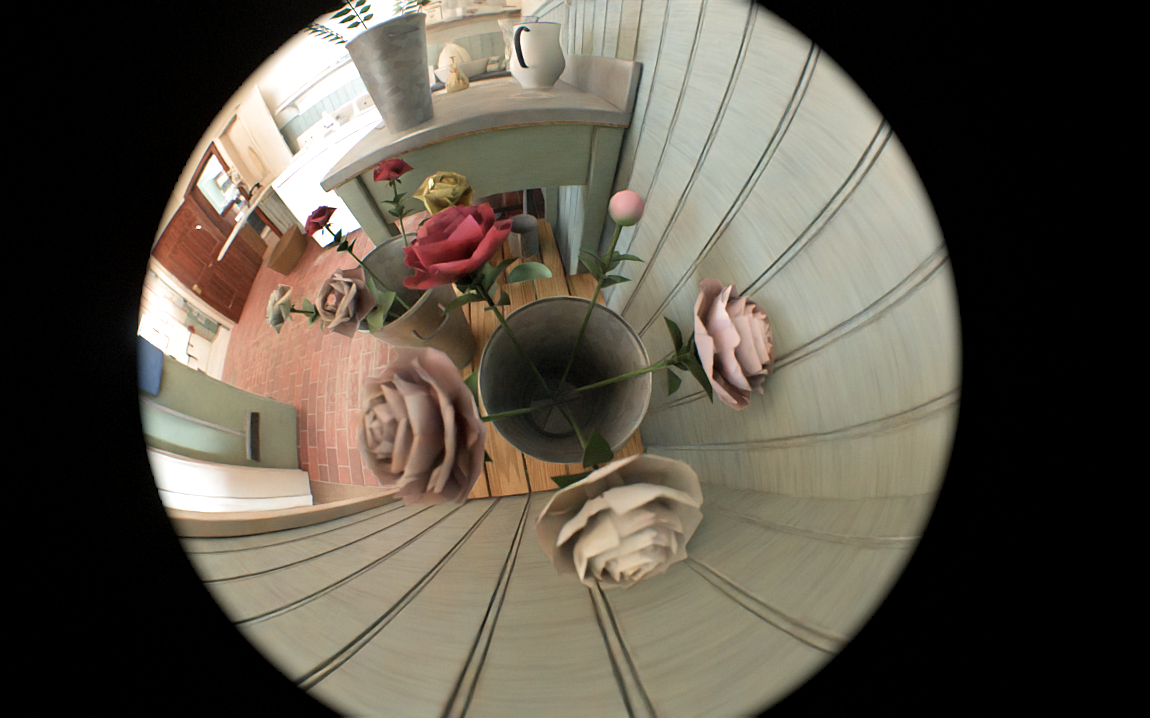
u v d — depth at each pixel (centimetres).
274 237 172.6
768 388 18.4
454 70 31.8
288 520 16.2
